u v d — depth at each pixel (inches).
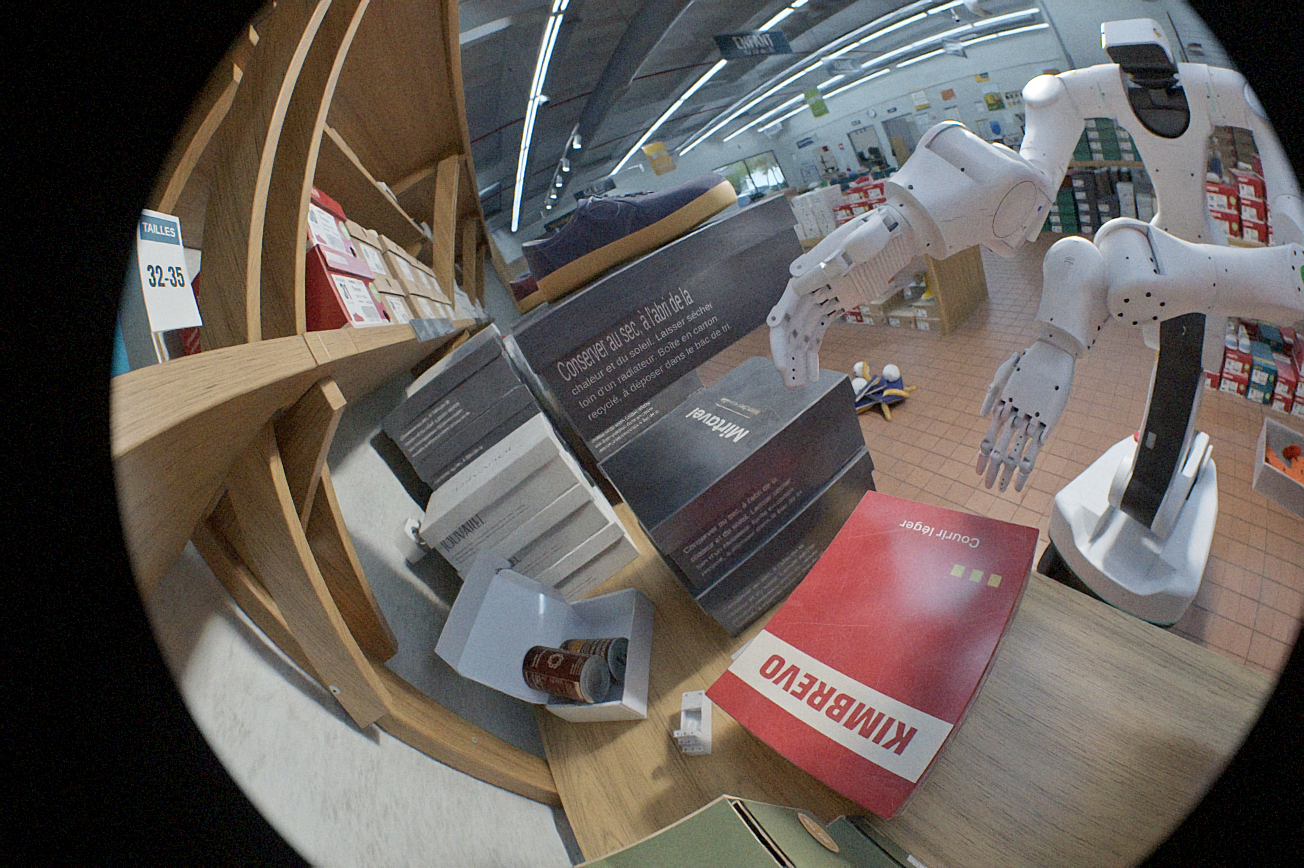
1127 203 88.69
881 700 11.40
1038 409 13.56
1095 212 104.13
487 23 69.57
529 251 17.73
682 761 15.68
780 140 521.78
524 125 145.95
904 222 10.73
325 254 9.85
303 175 7.13
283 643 7.04
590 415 14.99
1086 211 107.74
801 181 548.60
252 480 6.08
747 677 14.49
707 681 19.77
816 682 13.16
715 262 15.93
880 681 12.07
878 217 9.54
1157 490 20.55
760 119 402.69
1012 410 15.00
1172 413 18.26
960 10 179.12
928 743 9.16
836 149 459.69
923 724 9.85
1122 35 6.85
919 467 67.80
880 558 16.85
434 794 8.93
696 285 15.96
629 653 20.75
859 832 7.53
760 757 14.75
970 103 279.24
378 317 14.61
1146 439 21.38
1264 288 4.58
